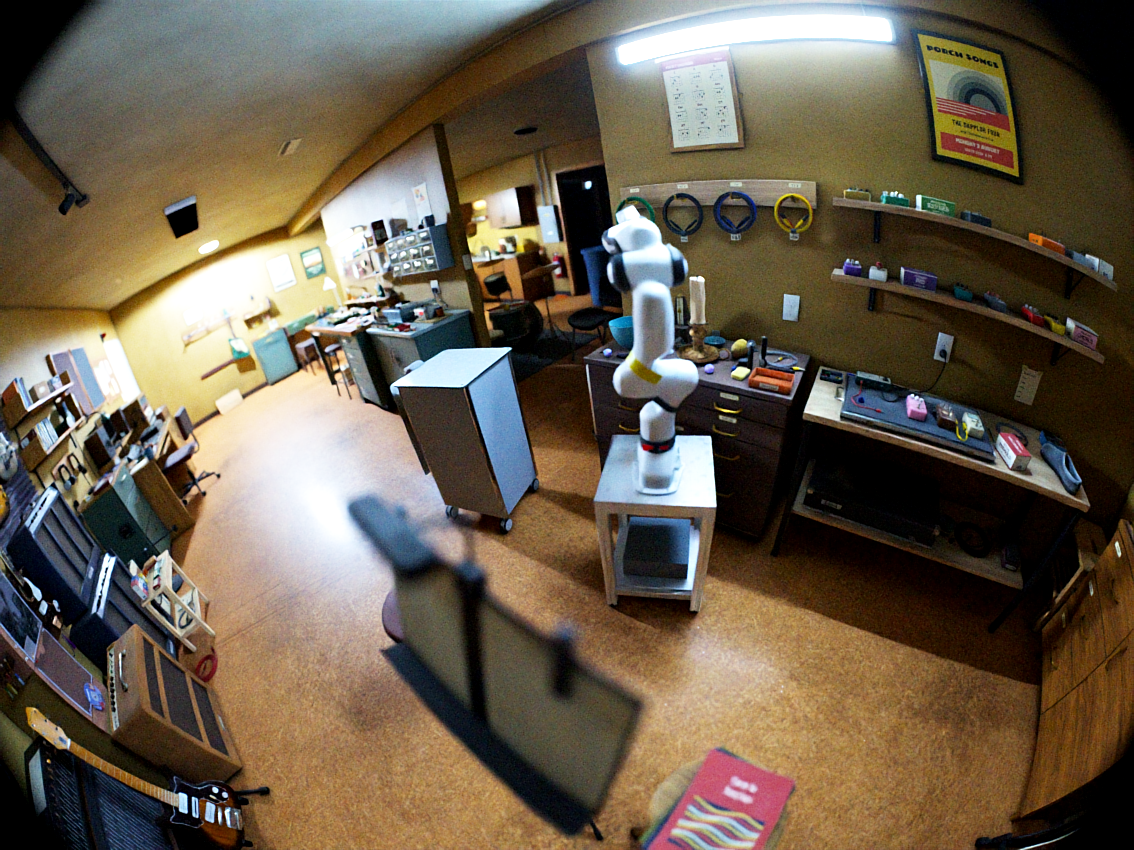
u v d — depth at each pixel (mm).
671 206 1553
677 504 1157
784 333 1524
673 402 1129
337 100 1581
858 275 1073
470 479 1940
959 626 975
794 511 1450
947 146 634
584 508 2121
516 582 1760
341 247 3991
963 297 812
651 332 989
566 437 2755
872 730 831
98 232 1112
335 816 823
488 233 6985
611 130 1496
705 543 1227
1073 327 482
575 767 370
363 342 3274
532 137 4258
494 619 402
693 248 1603
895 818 515
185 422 2730
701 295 1414
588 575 1735
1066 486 530
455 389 1623
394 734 1152
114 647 753
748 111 1085
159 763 562
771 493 1482
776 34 766
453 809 902
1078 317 481
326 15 711
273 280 5297
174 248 2771
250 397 5437
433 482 2542
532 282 6540
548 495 2260
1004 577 810
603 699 309
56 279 1036
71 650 578
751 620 1374
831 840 565
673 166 1433
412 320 3067
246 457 3434
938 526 1037
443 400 1692
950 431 895
